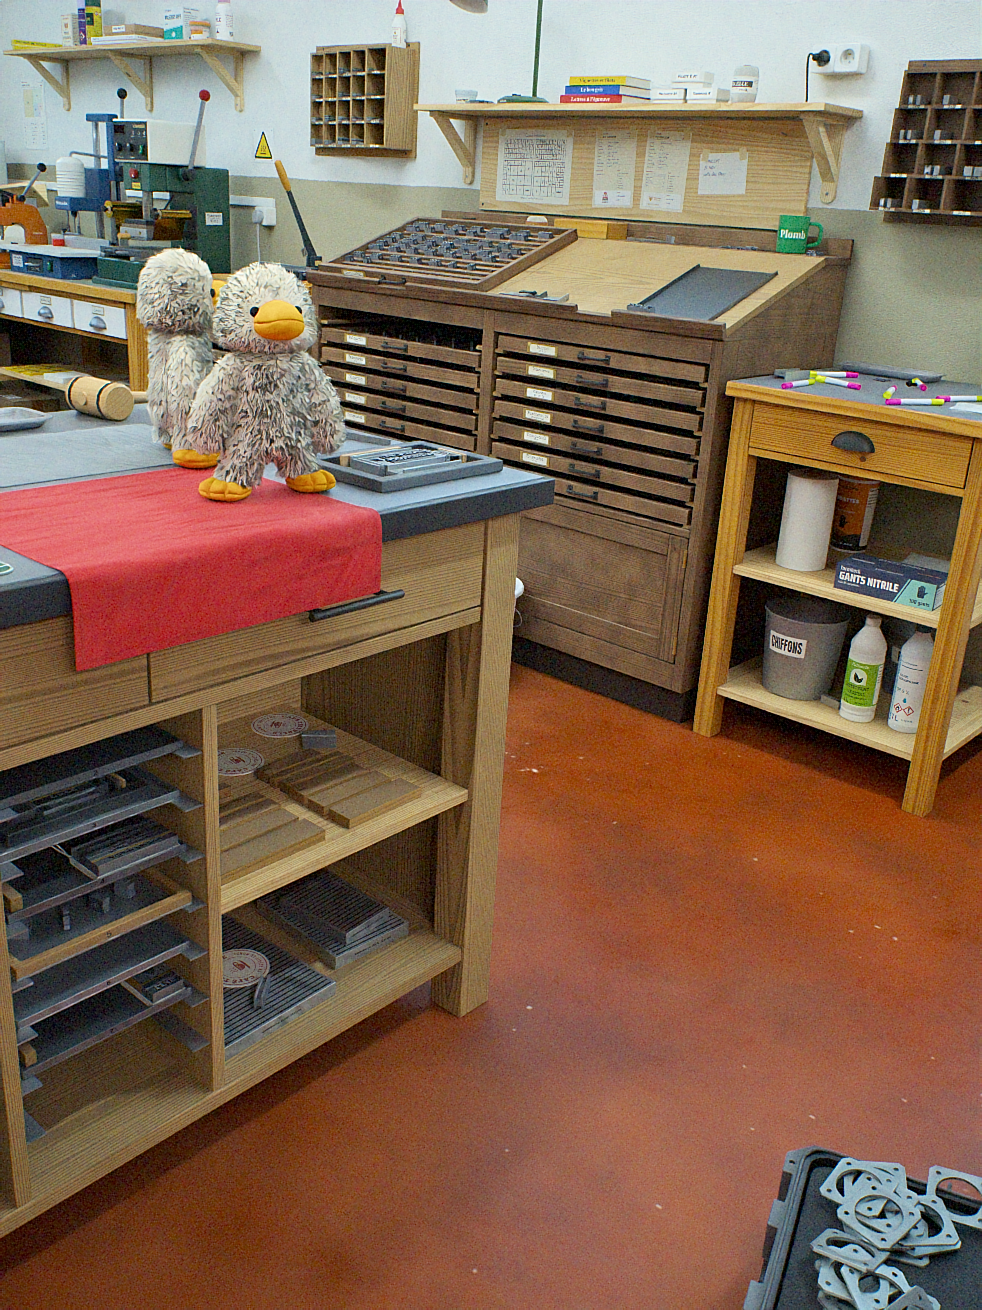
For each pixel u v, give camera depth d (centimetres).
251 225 469.9
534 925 224.4
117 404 190.1
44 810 136.8
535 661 345.2
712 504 294.6
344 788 178.4
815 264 299.2
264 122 451.8
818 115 295.2
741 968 215.4
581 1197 163.8
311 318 145.3
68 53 497.6
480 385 331.0
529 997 204.1
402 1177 165.3
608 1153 171.7
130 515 139.0
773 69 316.4
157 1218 156.5
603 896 235.2
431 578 163.4
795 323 300.8
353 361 363.3
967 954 223.6
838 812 274.0
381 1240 155.3
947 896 242.4
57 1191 143.6
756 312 284.3
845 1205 145.9
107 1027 147.8
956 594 256.9
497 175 382.5
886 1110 183.2
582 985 208.1
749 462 284.9
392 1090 181.2
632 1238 157.8
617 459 306.2
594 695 330.8
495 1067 187.3
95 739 129.9
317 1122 174.1
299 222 403.1
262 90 448.6
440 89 392.2
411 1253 153.6
